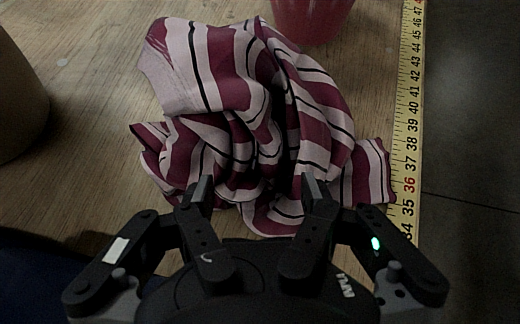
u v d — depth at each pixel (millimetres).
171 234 152
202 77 185
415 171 324
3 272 253
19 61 309
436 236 1164
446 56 1573
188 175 231
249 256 123
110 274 113
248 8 446
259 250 126
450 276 1098
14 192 324
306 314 68
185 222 143
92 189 324
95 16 447
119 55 410
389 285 116
